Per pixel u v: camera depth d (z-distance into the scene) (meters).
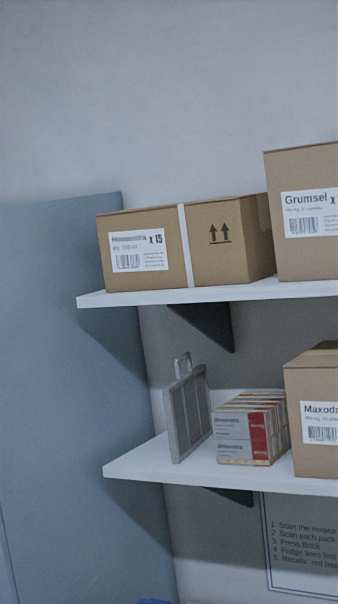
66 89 1.853
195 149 1.704
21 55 1.906
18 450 1.516
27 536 1.522
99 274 1.742
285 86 1.573
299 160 1.336
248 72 1.609
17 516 1.504
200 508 1.856
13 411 1.511
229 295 1.420
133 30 1.733
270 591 1.793
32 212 1.579
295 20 1.538
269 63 1.582
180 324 1.798
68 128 1.869
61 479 1.611
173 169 1.740
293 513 1.724
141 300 1.521
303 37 1.536
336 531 1.676
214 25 1.630
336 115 1.529
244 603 1.836
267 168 1.372
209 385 1.786
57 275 1.631
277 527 1.751
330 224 1.324
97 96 1.811
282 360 1.681
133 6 1.722
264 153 1.370
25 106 1.926
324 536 1.693
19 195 1.982
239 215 1.423
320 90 1.537
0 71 1.949
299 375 1.398
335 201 1.311
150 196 1.783
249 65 1.606
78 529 1.644
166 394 1.581
